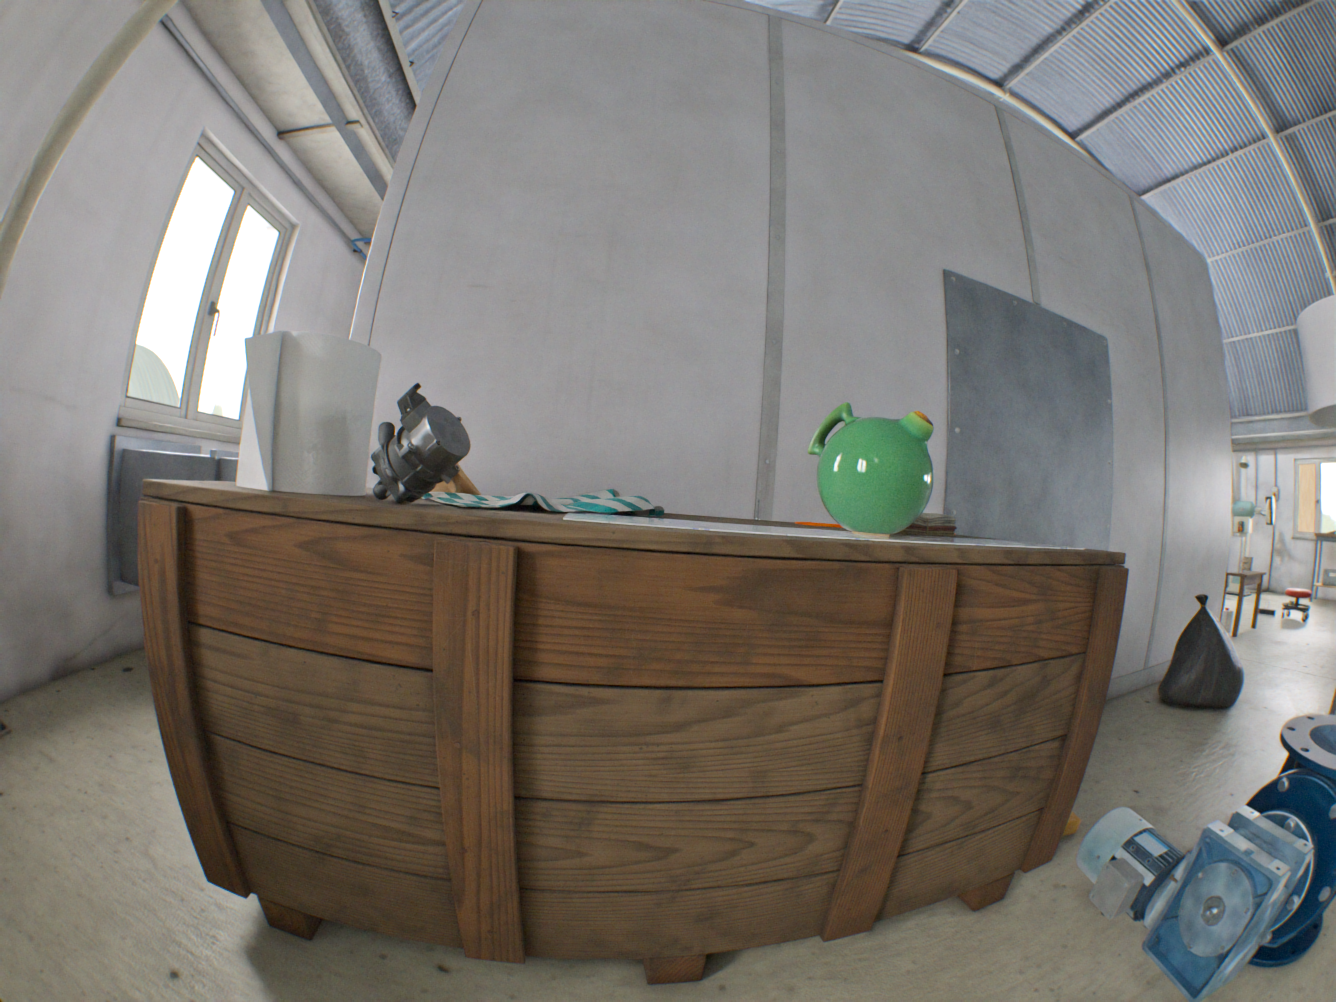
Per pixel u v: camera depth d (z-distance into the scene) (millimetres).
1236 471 4464
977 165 1379
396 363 1085
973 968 460
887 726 529
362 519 454
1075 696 613
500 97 1114
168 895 337
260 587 430
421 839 456
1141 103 2711
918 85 1348
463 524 472
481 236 1116
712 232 1212
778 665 524
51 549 686
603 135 1164
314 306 2238
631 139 1177
